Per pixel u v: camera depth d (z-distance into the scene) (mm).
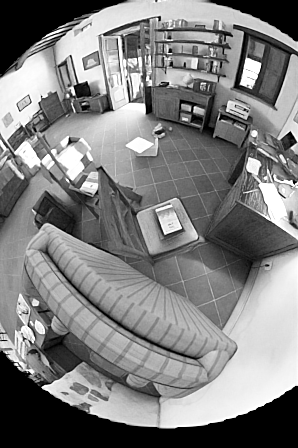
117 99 2714
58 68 1542
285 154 973
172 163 1847
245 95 1452
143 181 1691
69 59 1220
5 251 1093
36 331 378
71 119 3013
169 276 1197
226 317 988
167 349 211
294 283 526
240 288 1120
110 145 2076
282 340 295
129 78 2476
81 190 860
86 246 538
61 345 648
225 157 1966
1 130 1212
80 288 264
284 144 958
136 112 2757
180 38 839
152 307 298
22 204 1531
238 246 1147
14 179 1342
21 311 367
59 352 514
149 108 2587
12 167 1194
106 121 2589
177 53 1095
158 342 214
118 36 912
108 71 1884
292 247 676
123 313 244
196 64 1263
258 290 881
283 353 204
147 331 226
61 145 1147
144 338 223
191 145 2065
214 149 2045
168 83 1757
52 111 2801
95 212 1368
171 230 828
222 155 1982
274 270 825
